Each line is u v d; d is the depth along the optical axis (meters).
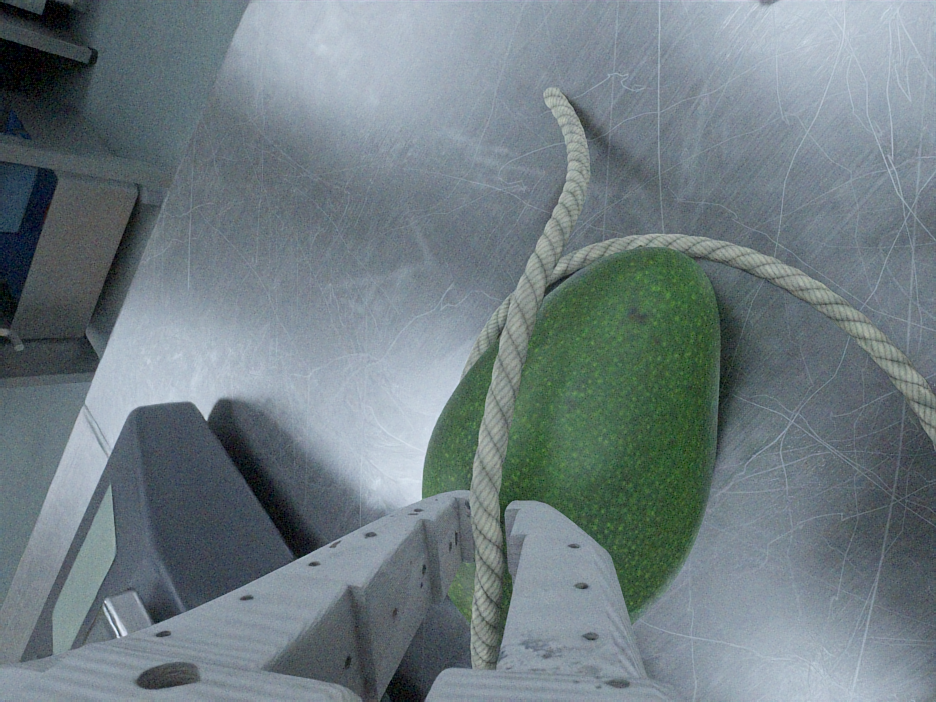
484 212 0.183
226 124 0.247
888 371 0.126
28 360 1.796
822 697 0.139
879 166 0.129
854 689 0.135
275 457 0.238
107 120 1.933
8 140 1.320
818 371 0.137
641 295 0.121
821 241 0.136
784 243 0.140
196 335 0.263
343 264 0.214
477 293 0.185
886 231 0.129
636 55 0.156
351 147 0.210
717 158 0.147
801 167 0.137
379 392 0.208
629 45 0.157
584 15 0.163
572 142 0.146
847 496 0.135
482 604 0.107
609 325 0.120
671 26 0.151
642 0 0.155
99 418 0.311
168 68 1.744
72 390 2.123
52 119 1.801
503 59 0.177
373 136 0.205
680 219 0.152
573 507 0.112
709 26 0.147
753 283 0.143
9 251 1.970
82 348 1.943
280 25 0.227
